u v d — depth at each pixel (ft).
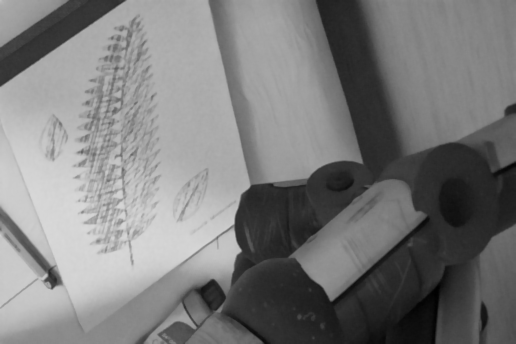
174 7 2.438
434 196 0.648
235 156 2.732
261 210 0.802
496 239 3.055
